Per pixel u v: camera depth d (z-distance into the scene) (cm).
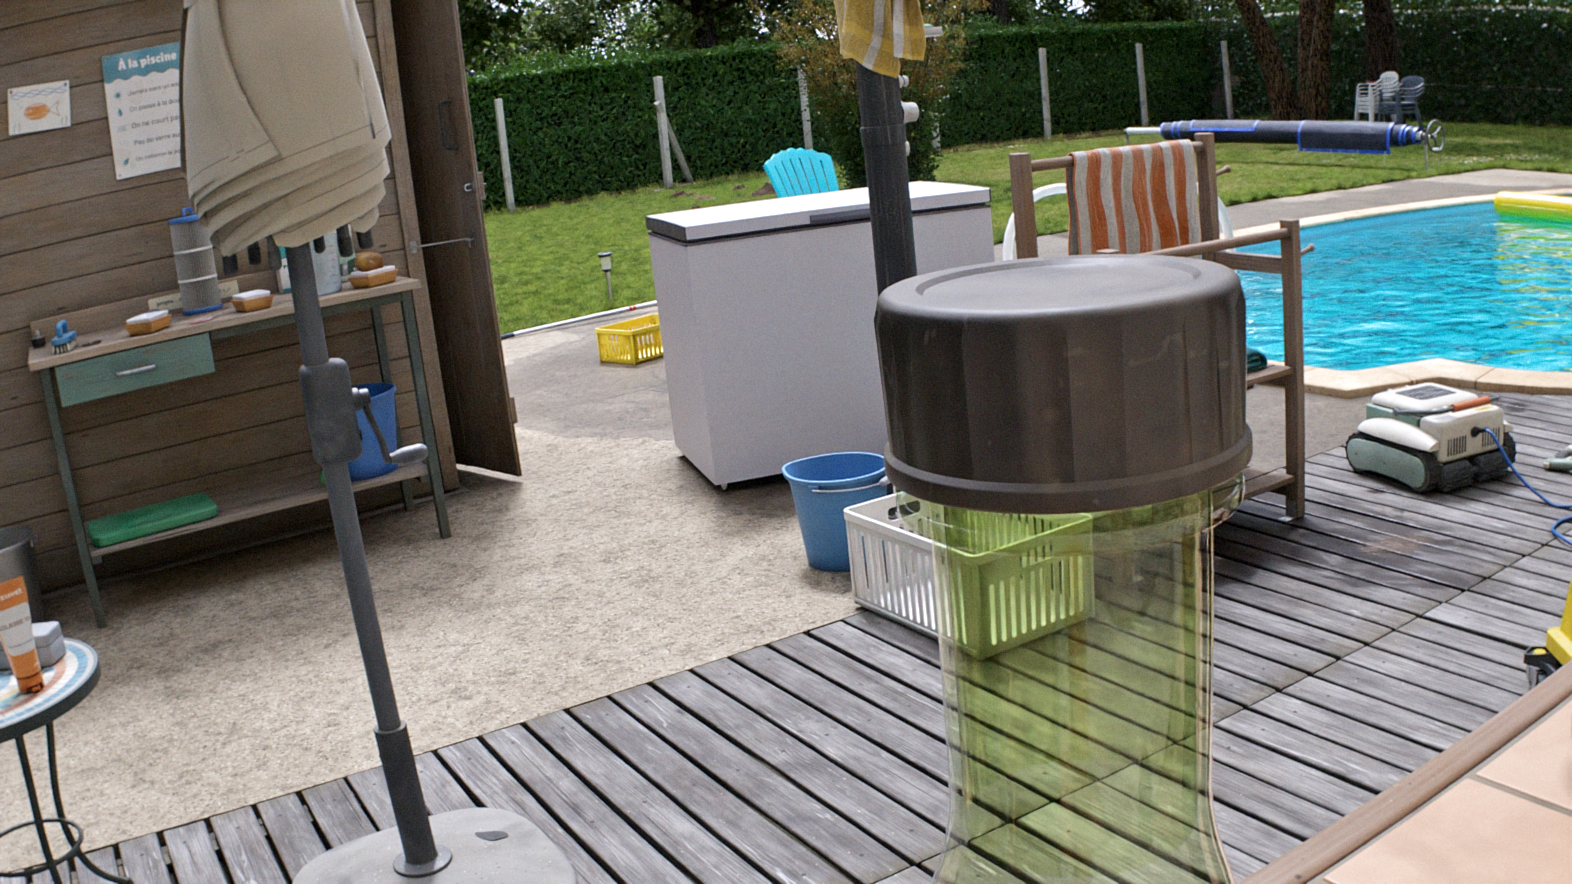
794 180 902.6
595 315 818.5
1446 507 349.2
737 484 446.8
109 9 379.3
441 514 420.0
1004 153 2045.7
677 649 318.0
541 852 221.8
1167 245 348.5
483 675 313.6
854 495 349.5
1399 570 312.0
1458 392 373.2
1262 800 222.2
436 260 477.8
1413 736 234.6
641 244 1235.5
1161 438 11.2
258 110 169.6
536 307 908.5
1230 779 230.6
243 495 409.2
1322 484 380.7
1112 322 10.8
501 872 213.1
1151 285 11.9
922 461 12.0
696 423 446.8
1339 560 323.0
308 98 171.6
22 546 363.2
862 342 438.5
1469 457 367.7
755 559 373.8
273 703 307.3
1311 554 329.3
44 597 400.0
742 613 336.0
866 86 352.8
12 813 256.7
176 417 417.3
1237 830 214.4
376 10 425.0
